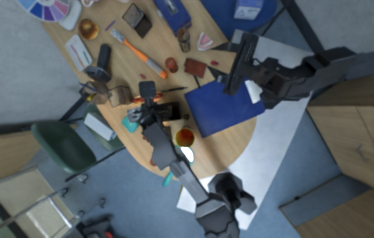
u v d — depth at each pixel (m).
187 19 0.463
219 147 0.581
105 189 1.599
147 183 1.507
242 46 0.271
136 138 0.622
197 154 0.598
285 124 0.605
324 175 1.253
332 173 1.240
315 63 0.199
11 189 1.841
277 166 0.640
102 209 1.659
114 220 1.664
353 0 0.697
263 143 0.631
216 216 0.316
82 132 1.510
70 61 0.603
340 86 0.961
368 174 0.867
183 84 0.558
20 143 1.024
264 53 0.569
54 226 1.213
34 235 1.943
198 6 0.502
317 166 1.248
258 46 0.567
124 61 0.572
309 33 1.027
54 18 0.503
